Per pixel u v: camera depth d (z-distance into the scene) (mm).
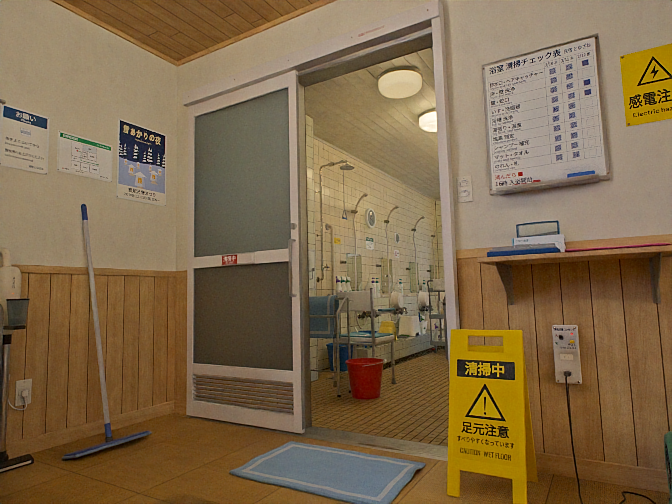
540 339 1852
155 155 2953
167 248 2987
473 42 2086
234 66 2881
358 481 1749
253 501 1617
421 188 7097
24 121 2286
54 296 2353
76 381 2419
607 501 1548
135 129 2838
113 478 1862
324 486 1700
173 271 3007
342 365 4343
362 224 5466
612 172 1763
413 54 3125
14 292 2036
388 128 4503
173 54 3066
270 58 2727
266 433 2425
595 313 1759
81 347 2455
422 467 1877
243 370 2606
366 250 5509
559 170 1847
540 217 1885
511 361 1648
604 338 1737
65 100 2477
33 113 2326
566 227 1832
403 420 2608
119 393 2624
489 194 2000
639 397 1667
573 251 1556
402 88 3395
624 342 1703
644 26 1742
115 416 2585
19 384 2179
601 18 1821
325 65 2502
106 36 2718
